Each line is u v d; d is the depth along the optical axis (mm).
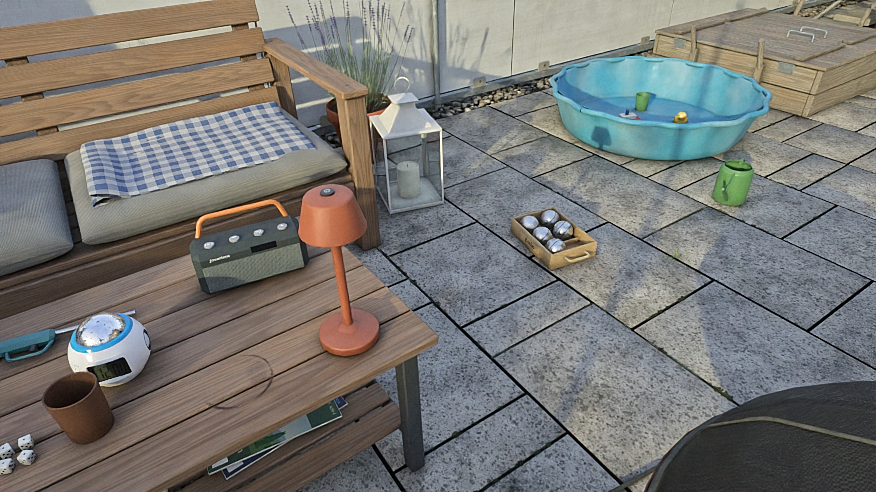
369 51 2438
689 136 2352
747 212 2098
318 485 1204
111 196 1477
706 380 1423
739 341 1534
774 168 2390
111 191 1473
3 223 1393
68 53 2016
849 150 2519
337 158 1734
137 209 1469
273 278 1154
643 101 2928
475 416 1346
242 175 1606
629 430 1301
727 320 1606
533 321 1623
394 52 2763
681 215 2092
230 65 2035
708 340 1541
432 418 1345
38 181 1606
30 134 2064
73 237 1512
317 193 835
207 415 864
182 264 1204
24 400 899
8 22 1882
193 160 1666
